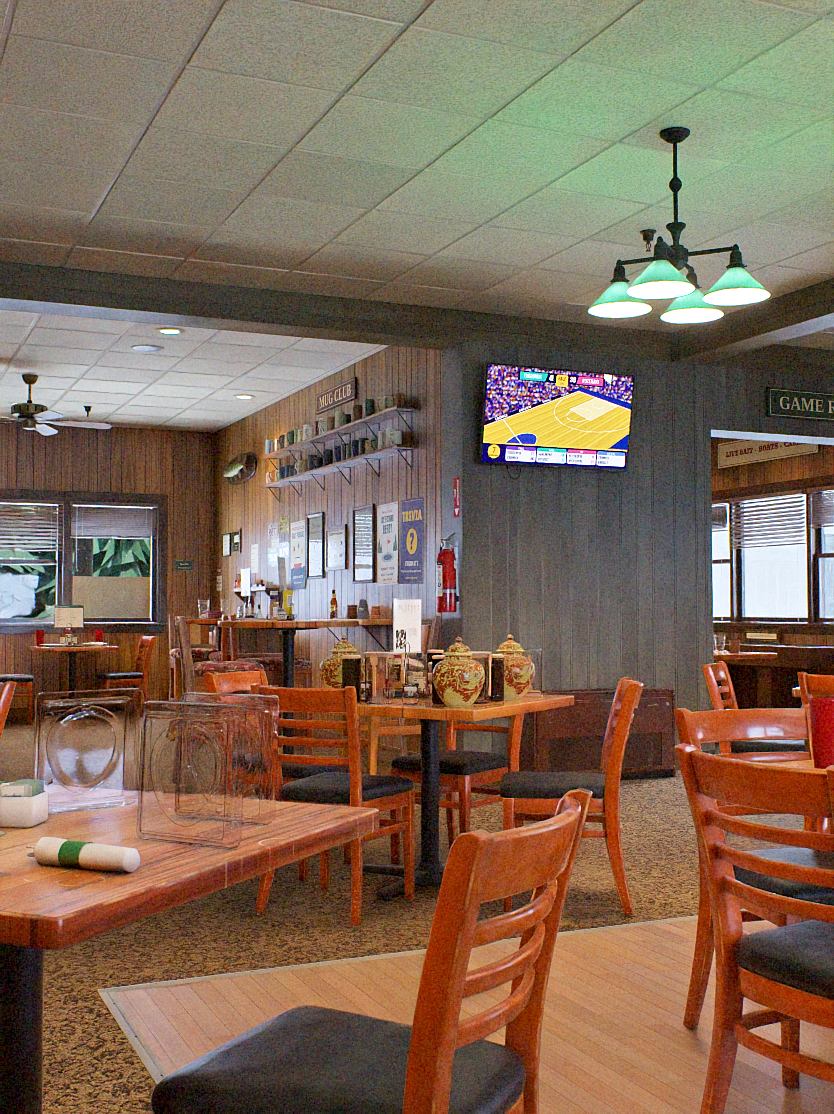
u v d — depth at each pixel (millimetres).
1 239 6564
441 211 6117
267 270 7178
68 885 1664
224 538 13247
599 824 6499
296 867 5429
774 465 12349
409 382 8889
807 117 4951
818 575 11827
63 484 13063
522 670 5022
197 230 6415
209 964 3946
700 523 8848
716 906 2491
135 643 13304
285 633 8048
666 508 8734
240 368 10095
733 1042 2488
